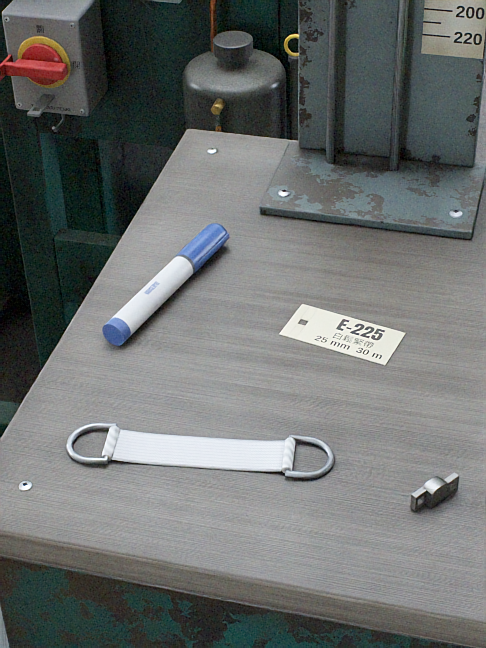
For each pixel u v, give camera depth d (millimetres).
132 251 911
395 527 694
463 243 909
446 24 909
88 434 759
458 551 679
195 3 1379
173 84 1448
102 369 807
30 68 1368
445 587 660
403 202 939
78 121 1514
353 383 790
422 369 799
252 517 702
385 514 702
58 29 1362
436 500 704
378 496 713
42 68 1365
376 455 739
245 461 736
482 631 644
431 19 910
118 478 729
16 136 1552
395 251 903
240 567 674
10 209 2044
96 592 723
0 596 750
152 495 718
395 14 915
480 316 841
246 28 1381
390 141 963
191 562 678
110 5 1407
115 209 2040
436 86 941
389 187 956
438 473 726
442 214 925
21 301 2162
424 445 745
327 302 857
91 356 818
